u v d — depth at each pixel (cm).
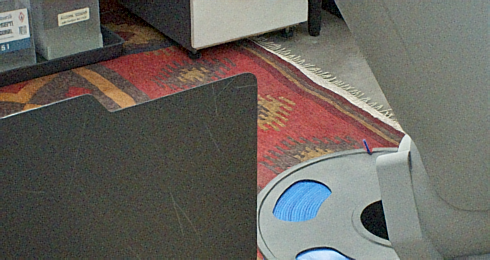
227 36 308.2
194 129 53.8
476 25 30.7
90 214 52.0
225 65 306.6
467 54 31.0
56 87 294.2
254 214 58.7
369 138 265.8
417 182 35.3
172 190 54.5
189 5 299.2
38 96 289.1
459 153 33.0
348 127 271.4
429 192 35.0
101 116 50.1
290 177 74.3
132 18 339.9
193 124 53.6
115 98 287.6
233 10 305.6
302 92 289.9
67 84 295.9
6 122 47.2
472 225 34.5
